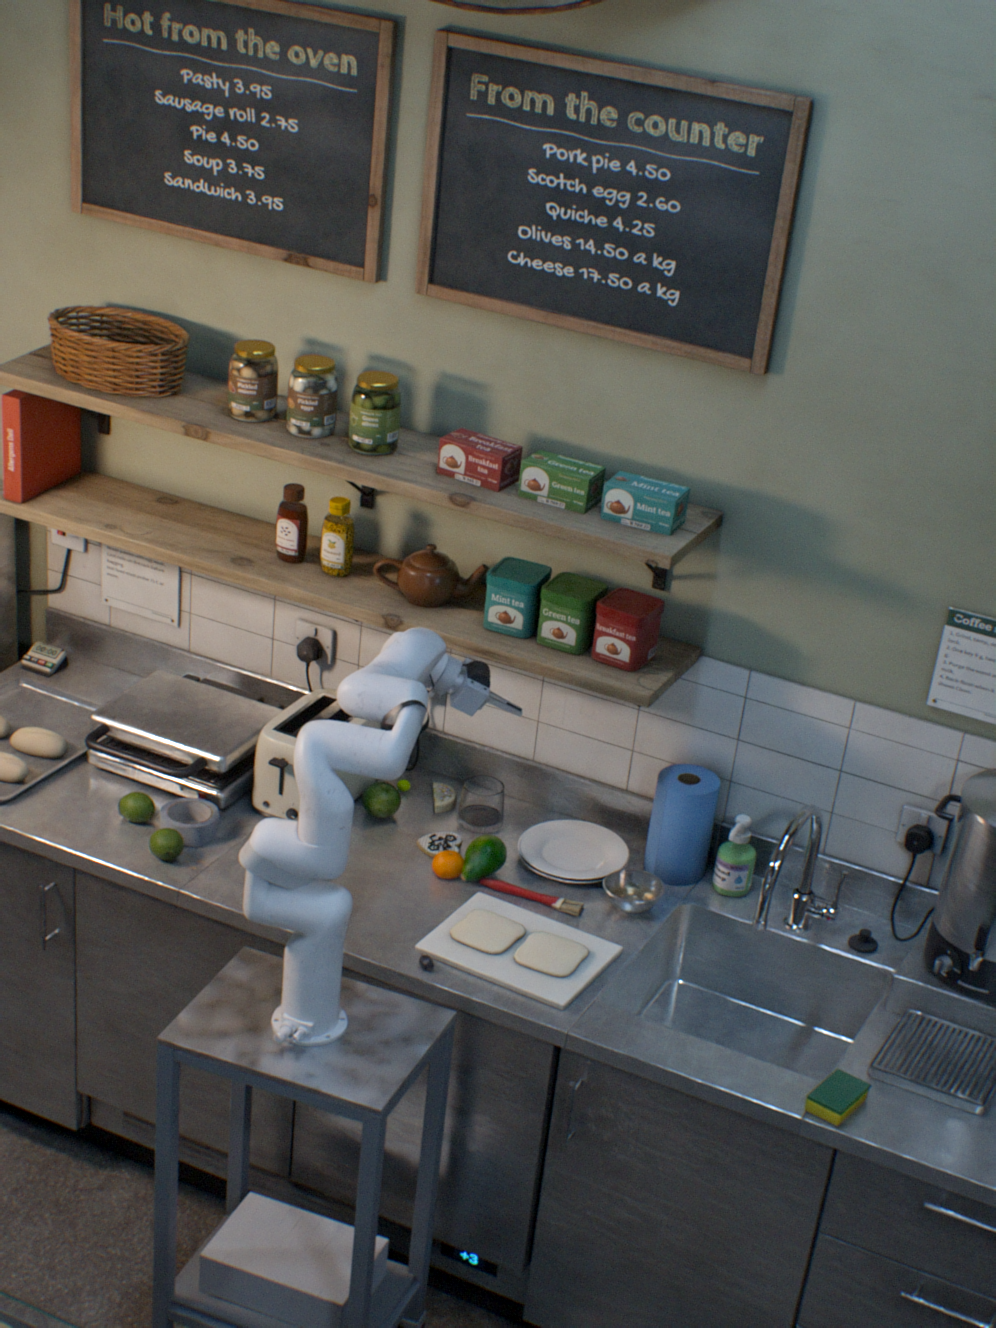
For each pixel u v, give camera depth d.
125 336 4.356
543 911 4.103
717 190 3.688
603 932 4.057
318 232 4.085
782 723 4.091
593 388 3.975
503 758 4.416
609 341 3.919
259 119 4.037
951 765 3.966
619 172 3.755
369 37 3.860
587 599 3.978
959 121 3.464
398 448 4.105
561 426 4.041
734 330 3.786
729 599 4.038
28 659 4.757
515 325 3.992
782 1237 3.792
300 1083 3.635
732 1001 4.210
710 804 4.131
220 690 4.477
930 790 4.009
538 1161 3.977
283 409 4.233
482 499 3.928
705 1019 4.154
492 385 4.070
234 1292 4.030
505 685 4.348
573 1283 4.081
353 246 4.063
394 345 4.130
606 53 3.683
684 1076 3.708
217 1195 4.587
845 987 4.085
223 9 3.970
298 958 3.649
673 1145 3.815
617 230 3.804
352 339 4.168
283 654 4.578
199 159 4.135
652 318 3.847
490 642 4.058
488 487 3.967
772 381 3.807
